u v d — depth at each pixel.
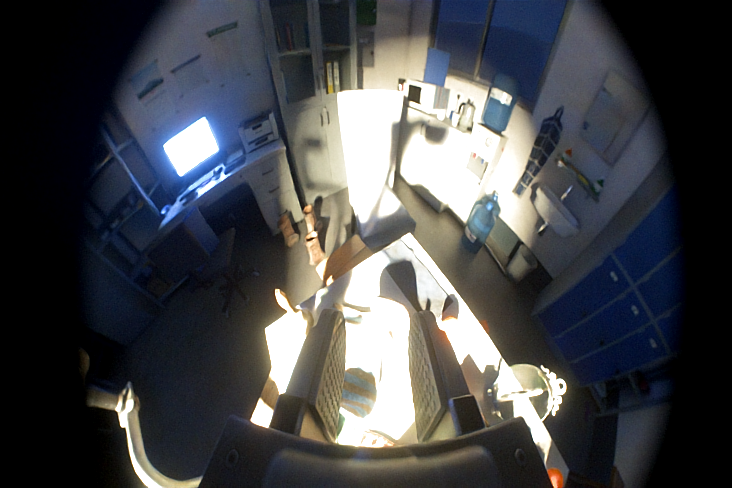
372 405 0.331
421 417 0.063
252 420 0.373
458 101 1.434
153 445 0.468
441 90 1.315
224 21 0.477
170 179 0.822
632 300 0.407
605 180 0.553
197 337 1.009
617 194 0.495
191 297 1.184
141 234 0.747
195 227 0.732
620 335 0.504
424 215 1.903
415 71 1.653
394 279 0.540
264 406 0.400
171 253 0.521
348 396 0.345
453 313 0.493
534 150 1.007
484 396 0.375
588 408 0.811
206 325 1.078
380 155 1.092
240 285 1.312
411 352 0.088
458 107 1.472
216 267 0.853
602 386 0.731
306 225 1.723
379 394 0.379
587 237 0.818
